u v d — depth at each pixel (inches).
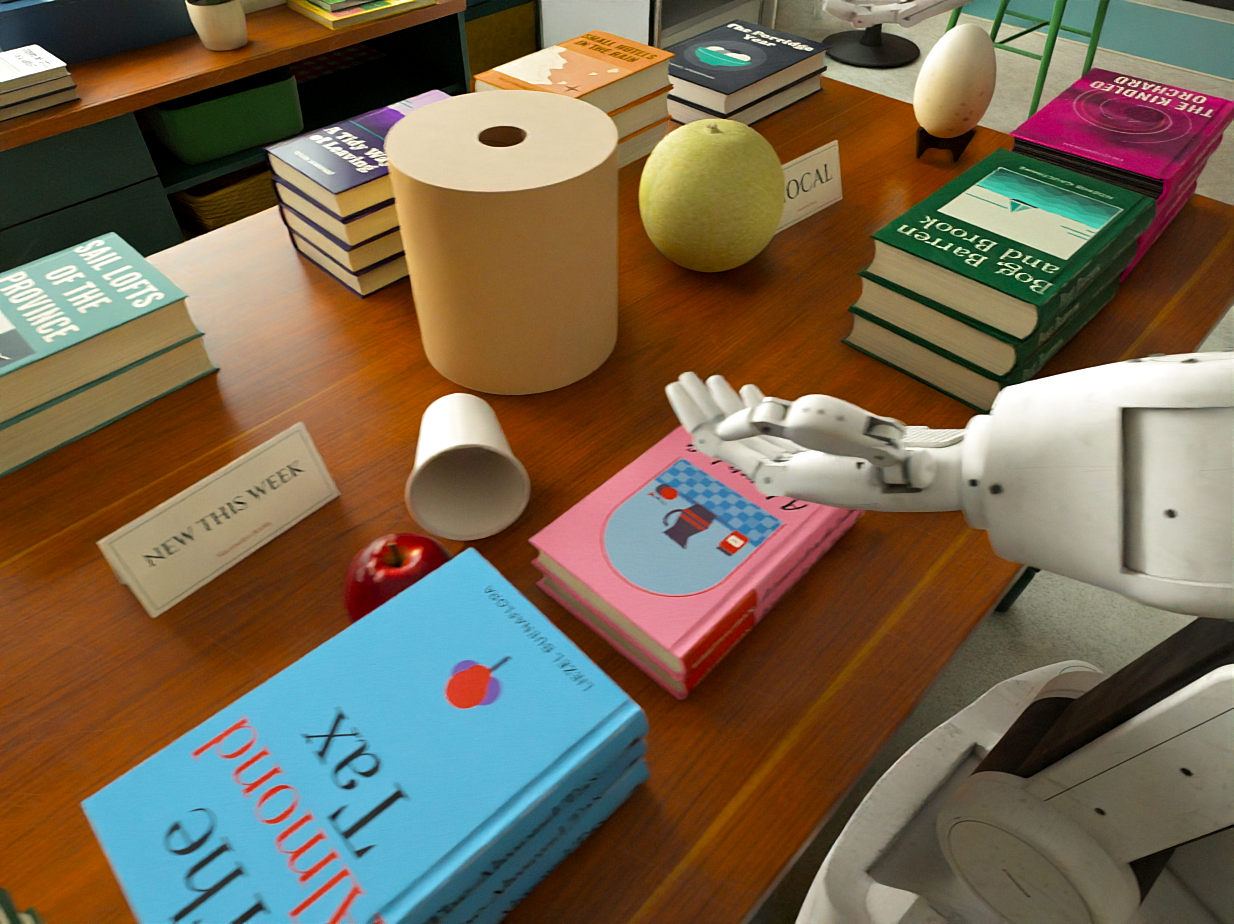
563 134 27.51
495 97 29.66
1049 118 35.70
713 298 34.64
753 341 32.58
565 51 41.77
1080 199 30.99
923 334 29.86
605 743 17.14
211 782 16.56
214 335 33.00
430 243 26.83
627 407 29.89
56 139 68.92
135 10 76.47
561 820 17.48
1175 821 23.54
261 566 24.94
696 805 19.87
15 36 71.59
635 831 19.45
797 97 48.56
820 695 21.88
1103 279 30.67
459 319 28.47
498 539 25.63
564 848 18.32
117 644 23.06
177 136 78.79
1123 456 13.28
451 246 26.43
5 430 27.09
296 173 33.28
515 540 25.60
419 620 19.22
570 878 18.73
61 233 72.66
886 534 25.71
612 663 22.58
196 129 79.09
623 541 22.81
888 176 42.11
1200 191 102.66
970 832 28.81
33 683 22.23
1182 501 12.49
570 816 17.65
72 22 73.77
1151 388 12.51
